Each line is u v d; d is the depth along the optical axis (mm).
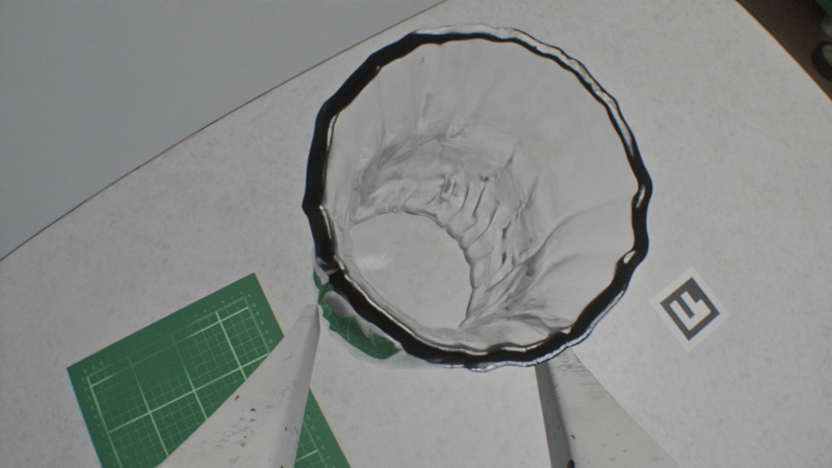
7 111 477
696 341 589
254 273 611
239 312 595
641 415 563
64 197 615
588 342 590
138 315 595
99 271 612
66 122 538
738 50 732
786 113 697
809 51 1464
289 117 682
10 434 542
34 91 483
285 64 676
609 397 160
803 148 678
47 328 587
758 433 553
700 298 606
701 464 543
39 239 625
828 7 1130
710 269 618
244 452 139
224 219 635
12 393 558
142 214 637
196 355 578
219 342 584
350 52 716
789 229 637
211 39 578
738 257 624
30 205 587
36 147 534
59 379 567
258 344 584
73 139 561
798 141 682
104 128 579
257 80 669
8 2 397
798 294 608
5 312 592
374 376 577
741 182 658
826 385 569
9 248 612
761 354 583
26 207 585
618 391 572
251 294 602
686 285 612
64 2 435
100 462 535
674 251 626
